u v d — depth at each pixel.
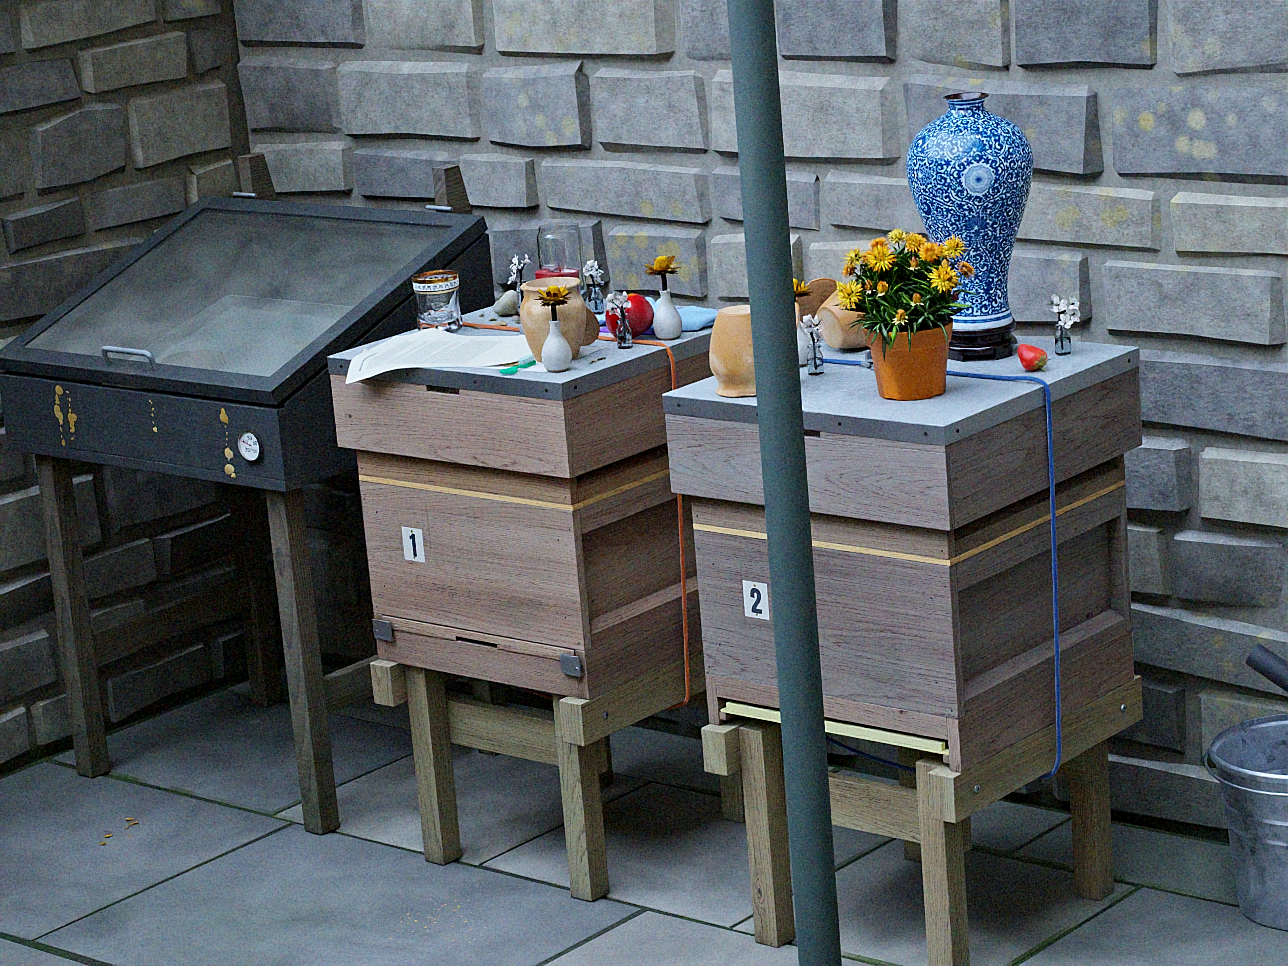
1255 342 4.932
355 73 6.035
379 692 5.324
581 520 4.984
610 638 5.067
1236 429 4.997
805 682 3.051
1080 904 5.001
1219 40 4.856
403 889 5.292
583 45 5.663
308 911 5.233
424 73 5.926
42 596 6.049
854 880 5.172
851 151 5.341
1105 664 4.860
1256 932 4.843
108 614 6.173
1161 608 5.181
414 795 5.719
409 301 5.534
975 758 4.619
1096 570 4.859
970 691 4.607
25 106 5.881
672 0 5.532
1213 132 4.901
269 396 5.318
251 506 6.177
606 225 5.758
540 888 5.248
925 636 4.576
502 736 5.275
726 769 4.862
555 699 5.109
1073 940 4.869
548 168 5.792
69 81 5.959
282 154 6.227
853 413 4.548
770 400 2.983
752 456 4.674
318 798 5.546
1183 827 5.269
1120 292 5.074
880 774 5.643
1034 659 4.724
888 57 5.251
